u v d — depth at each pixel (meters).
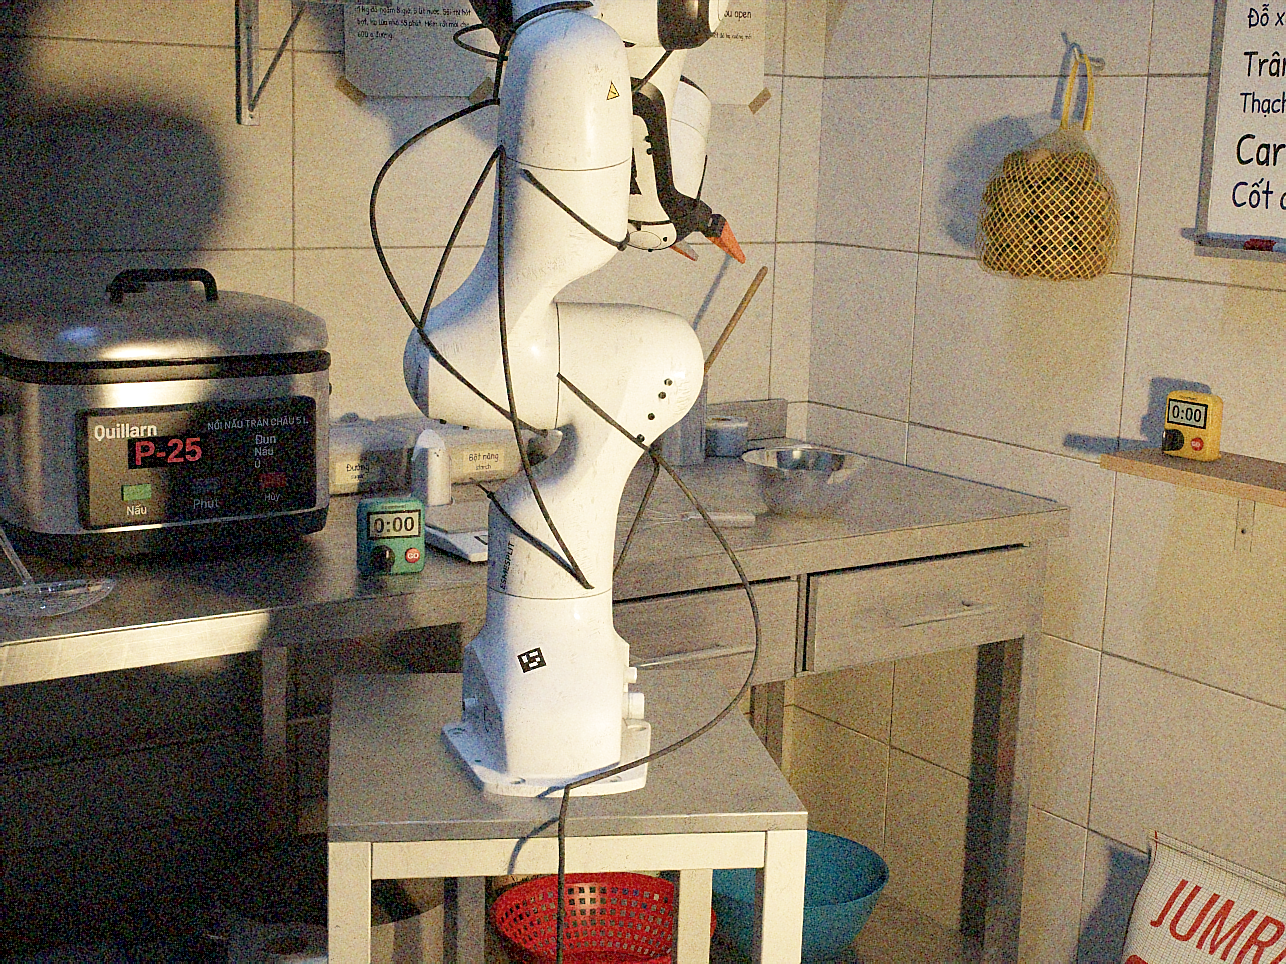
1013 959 2.582
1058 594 2.568
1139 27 2.372
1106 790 2.525
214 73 2.337
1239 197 2.254
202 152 2.346
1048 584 2.581
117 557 1.955
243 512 1.995
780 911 1.514
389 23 2.456
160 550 1.965
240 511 1.992
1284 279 2.225
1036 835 2.641
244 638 1.814
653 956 2.541
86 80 2.249
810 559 2.212
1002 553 2.379
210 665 2.473
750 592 1.622
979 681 2.710
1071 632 2.554
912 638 2.314
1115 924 2.532
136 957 2.486
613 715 1.550
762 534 2.223
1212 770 2.374
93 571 1.946
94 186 2.276
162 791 2.466
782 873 1.508
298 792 2.581
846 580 2.234
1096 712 2.531
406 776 1.554
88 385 1.892
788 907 1.515
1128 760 2.488
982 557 2.360
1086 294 2.482
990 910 2.576
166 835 2.480
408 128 2.501
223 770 2.511
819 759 3.030
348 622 1.875
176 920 2.510
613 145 1.472
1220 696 2.354
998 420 2.635
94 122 2.263
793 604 2.193
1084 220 2.358
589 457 1.568
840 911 2.517
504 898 2.508
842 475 2.291
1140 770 2.473
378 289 2.517
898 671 2.853
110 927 2.457
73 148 2.254
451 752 1.614
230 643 1.806
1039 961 2.656
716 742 1.664
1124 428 2.447
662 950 2.539
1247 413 2.285
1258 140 2.225
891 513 2.369
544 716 1.534
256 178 2.392
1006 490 2.633
